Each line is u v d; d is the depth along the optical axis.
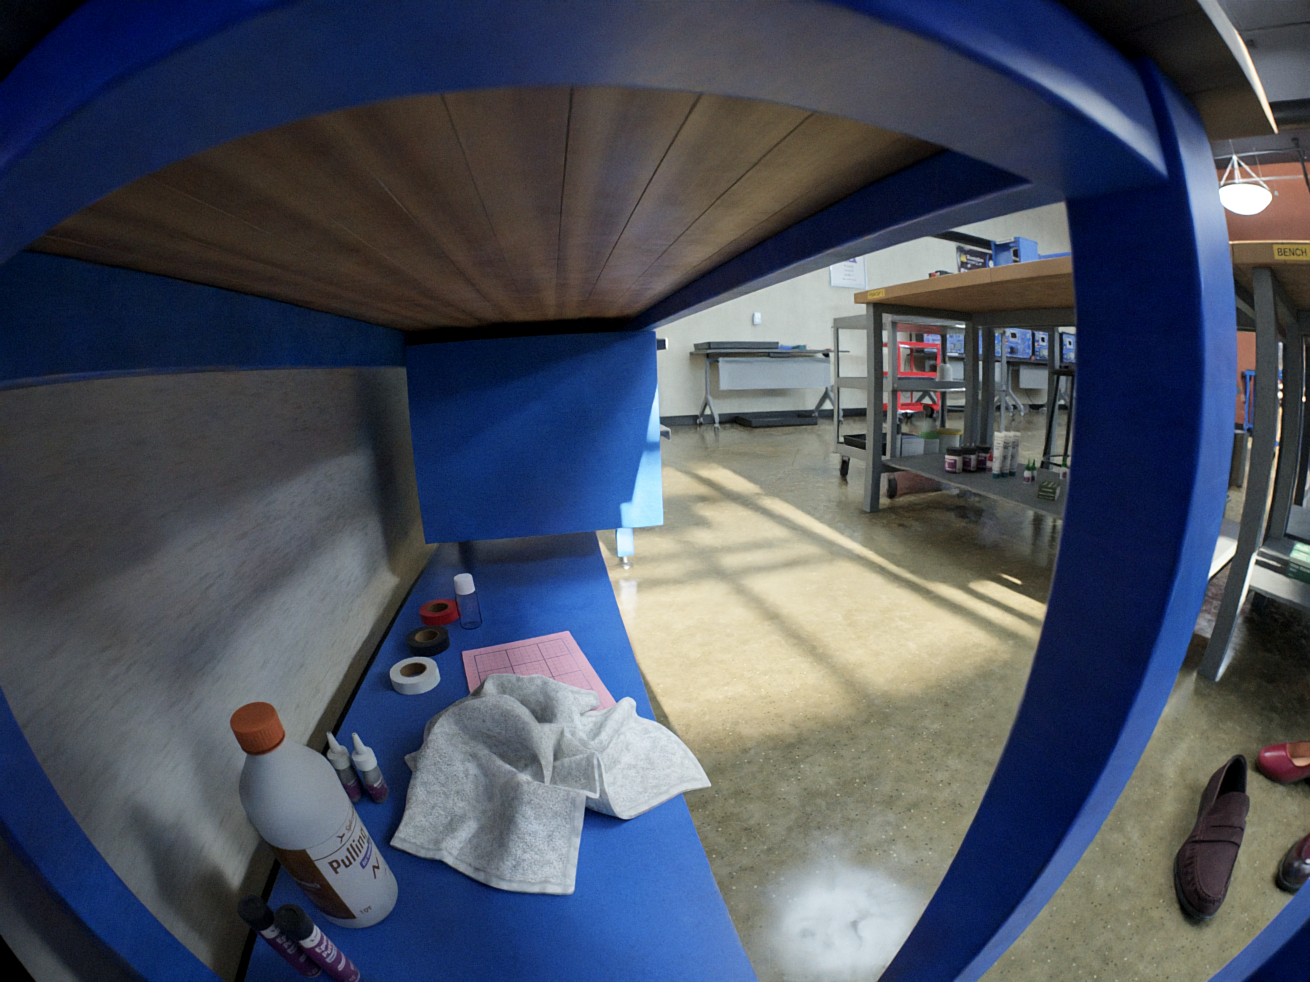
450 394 0.902
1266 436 0.487
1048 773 0.130
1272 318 0.435
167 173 0.108
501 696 0.481
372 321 0.675
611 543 1.776
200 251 0.204
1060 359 6.117
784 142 0.193
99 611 0.206
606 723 0.509
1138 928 0.215
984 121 0.081
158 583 0.295
